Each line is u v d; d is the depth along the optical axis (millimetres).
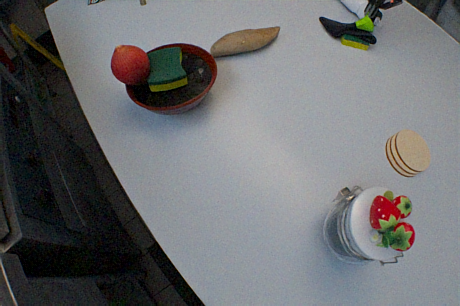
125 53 342
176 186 392
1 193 360
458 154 432
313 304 316
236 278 334
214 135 433
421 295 309
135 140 427
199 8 613
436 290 310
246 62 514
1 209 334
